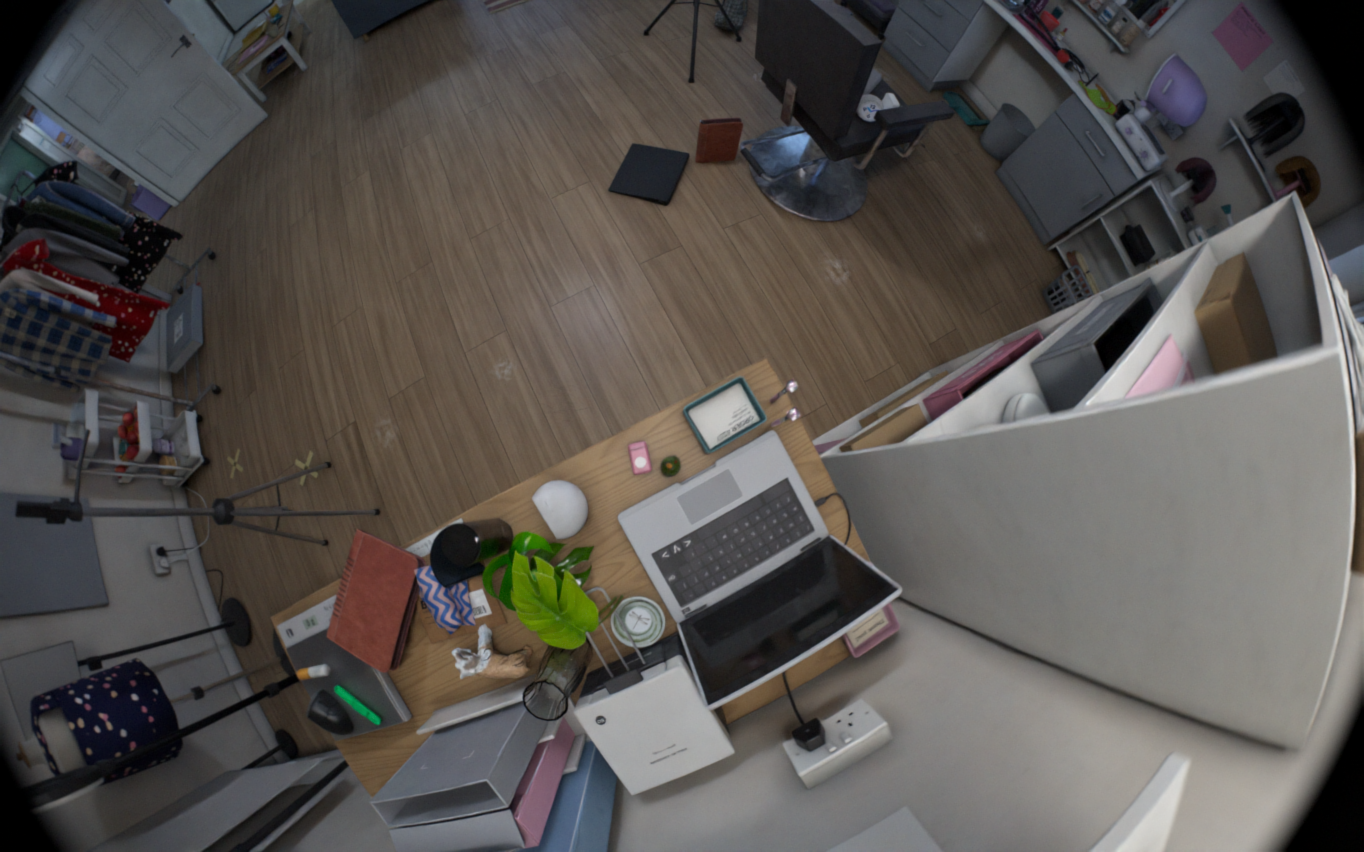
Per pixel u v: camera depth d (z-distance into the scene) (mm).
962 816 282
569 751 620
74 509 303
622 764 549
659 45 1774
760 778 533
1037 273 1674
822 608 581
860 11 1774
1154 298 528
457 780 406
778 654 540
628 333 1557
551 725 610
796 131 1473
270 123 1705
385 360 1519
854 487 831
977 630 558
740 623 639
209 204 1620
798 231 1635
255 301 1538
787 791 478
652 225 1617
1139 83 788
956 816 287
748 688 509
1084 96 954
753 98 1732
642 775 547
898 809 347
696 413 764
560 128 1676
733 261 1606
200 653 1095
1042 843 182
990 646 523
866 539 883
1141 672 229
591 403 1521
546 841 408
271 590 1372
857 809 382
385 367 1516
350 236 1588
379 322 1538
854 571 618
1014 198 1726
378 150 1656
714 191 1647
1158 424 192
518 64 1739
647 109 1702
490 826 375
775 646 557
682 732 559
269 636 1340
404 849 351
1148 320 565
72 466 644
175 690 840
